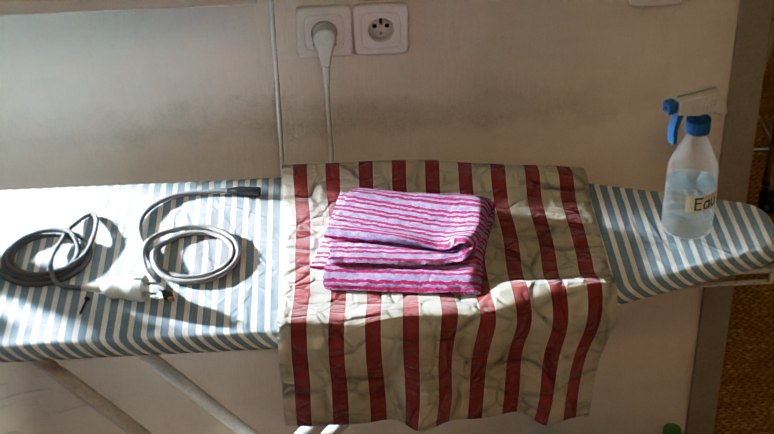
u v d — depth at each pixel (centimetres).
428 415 195.0
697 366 260.9
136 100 225.2
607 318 194.2
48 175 232.0
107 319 193.1
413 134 231.3
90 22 217.2
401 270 197.6
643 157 236.1
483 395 198.5
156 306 195.1
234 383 258.7
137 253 205.1
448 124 230.6
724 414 303.8
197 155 231.4
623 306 253.5
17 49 219.1
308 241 206.3
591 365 199.2
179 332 190.5
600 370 261.5
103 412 208.3
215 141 230.1
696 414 267.5
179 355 254.4
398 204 207.8
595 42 223.7
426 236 201.2
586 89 228.3
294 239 206.8
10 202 216.3
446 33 221.5
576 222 208.7
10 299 197.1
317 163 220.4
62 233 208.3
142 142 229.5
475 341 192.3
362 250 200.3
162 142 229.7
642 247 203.7
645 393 265.3
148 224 210.9
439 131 231.3
